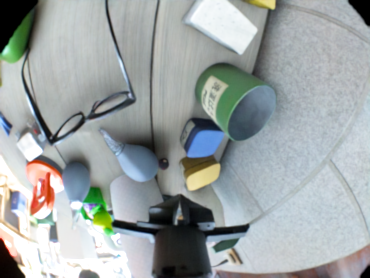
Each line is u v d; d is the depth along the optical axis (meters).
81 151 0.191
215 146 0.275
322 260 0.103
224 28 0.125
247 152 0.303
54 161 0.168
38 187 0.149
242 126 0.224
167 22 0.122
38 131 0.114
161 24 0.121
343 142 0.105
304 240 0.162
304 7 0.071
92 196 0.238
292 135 0.191
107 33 0.100
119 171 0.267
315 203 0.153
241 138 0.206
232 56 0.192
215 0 0.092
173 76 0.183
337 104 0.104
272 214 0.250
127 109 0.188
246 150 0.305
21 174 0.119
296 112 0.174
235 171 0.356
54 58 0.078
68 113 0.140
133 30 0.113
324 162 0.139
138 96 0.182
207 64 0.189
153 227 0.138
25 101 0.076
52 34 0.052
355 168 0.086
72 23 0.062
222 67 0.178
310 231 0.154
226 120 0.160
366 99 0.054
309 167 0.166
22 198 0.661
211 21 0.114
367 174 0.063
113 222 0.136
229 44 0.145
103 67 0.129
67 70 0.102
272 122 0.225
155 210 0.148
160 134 0.250
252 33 0.138
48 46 0.060
